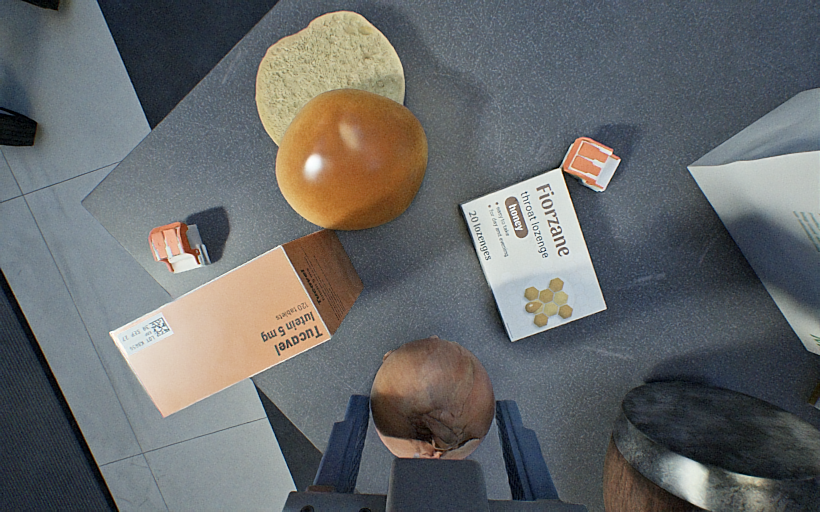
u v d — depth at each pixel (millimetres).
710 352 330
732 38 294
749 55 295
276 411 1448
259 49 308
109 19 1265
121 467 1508
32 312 1427
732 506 222
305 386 349
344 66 287
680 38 295
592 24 296
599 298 303
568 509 146
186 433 1476
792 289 294
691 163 308
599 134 308
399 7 299
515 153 312
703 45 295
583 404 341
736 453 237
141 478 1512
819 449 237
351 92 255
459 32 300
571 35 298
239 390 1441
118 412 1474
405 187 275
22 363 1451
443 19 300
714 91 300
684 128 304
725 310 324
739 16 292
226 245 333
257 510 1513
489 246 300
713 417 271
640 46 297
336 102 250
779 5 290
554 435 347
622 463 273
